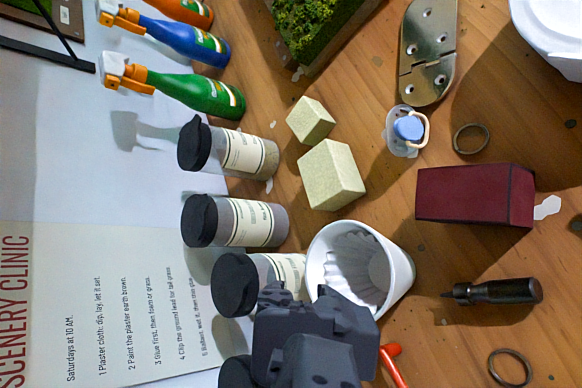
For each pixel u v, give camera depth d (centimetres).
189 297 50.4
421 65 38.8
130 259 48.7
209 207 45.3
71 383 37.5
